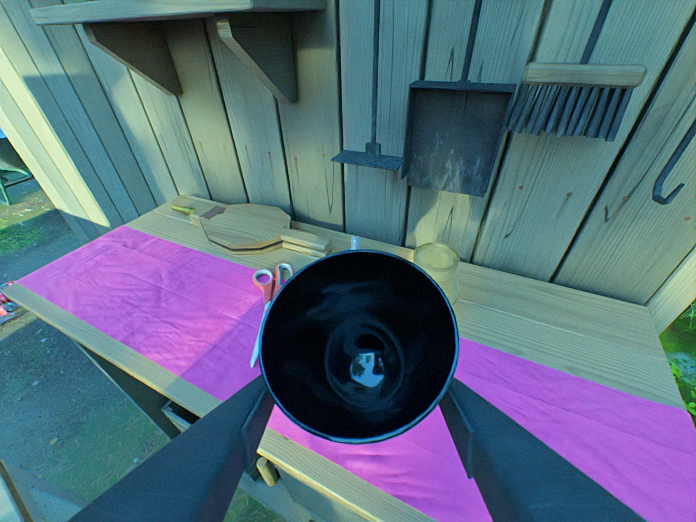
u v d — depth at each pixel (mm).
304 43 485
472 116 395
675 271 441
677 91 336
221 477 66
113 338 452
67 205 1318
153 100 709
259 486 895
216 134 683
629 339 419
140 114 758
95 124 869
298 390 107
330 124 546
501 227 516
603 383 371
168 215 743
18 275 1852
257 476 910
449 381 79
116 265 591
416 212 572
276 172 669
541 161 434
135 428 1115
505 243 529
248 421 81
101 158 962
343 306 132
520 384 373
